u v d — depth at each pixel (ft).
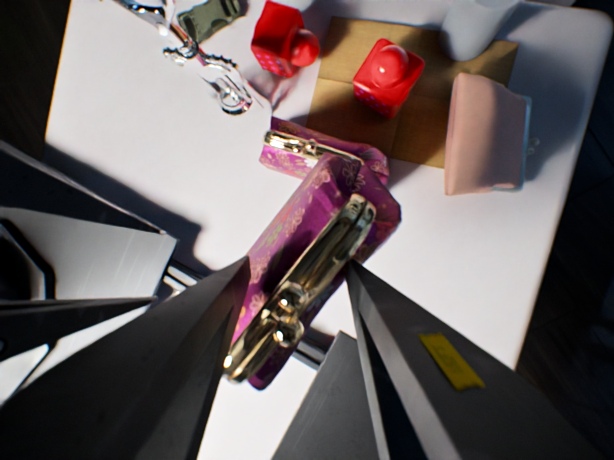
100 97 1.179
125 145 1.166
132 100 1.157
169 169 1.139
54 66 4.116
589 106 0.917
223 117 1.100
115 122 1.171
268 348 0.321
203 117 1.112
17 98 4.225
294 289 0.268
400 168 1.005
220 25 1.065
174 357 0.192
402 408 0.249
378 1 1.004
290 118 1.060
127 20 1.154
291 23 0.897
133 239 1.072
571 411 3.191
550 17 0.923
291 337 0.268
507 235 0.957
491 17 0.743
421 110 0.978
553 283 3.193
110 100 1.173
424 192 0.994
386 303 0.254
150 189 1.153
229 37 1.090
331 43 1.019
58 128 1.213
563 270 3.175
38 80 4.162
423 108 0.977
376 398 0.255
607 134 3.082
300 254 0.340
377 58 0.815
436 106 0.970
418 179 0.997
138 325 0.215
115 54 1.165
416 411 0.176
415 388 0.177
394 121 0.992
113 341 0.197
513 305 0.959
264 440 1.102
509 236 0.956
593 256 3.127
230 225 1.105
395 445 0.232
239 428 1.117
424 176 0.993
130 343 0.197
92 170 1.192
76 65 1.194
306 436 0.987
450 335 0.213
